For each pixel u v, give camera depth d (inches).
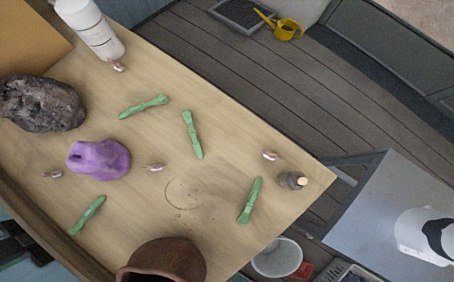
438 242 19.53
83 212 18.15
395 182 26.07
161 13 61.05
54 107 16.95
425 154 53.87
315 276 47.41
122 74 20.78
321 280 44.82
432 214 22.76
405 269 23.81
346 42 60.13
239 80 56.95
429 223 21.27
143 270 11.01
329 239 24.61
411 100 56.99
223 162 19.29
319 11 52.96
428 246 20.83
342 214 25.38
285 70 57.76
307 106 55.89
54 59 20.40
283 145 19.66
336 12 54.13
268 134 19.83
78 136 19.51
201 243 17.87
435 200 25.62
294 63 58.28
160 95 18.97
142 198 18.55
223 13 60.36
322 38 60.22
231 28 60.18
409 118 55.87
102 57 20.12
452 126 55.68
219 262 17.55
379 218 25.13
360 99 56.62
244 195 18.76
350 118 55.49
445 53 44.43
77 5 13.66
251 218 18.37
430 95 54.90
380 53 55.93
